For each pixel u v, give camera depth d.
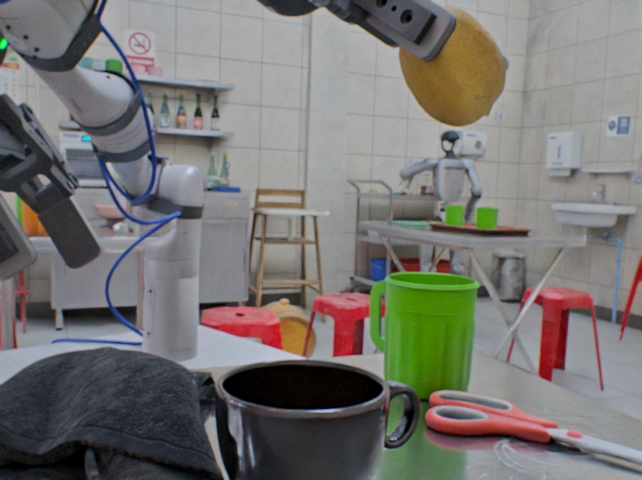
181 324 1.085
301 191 4.587
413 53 0.278
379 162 5.055
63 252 0.374
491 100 0.294
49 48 0.703
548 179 5.275
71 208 0.373
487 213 2.657
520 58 5.489
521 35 5.468
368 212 5.063
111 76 0.854
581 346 3.937
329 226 4.875
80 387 0.432
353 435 0.329
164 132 4.192
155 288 1.074
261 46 4.578
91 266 3.861
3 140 0.326
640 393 3.049
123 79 0.880
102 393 0.413
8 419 0.413
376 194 4.620
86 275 3.855
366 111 4.963
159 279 1.071
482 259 5.555
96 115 0.828
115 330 3.909
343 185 4.886
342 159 4.859
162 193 1.056
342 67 4.779
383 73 4.986
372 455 0.344
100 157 0.917
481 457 0.445
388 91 5.020
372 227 3.078
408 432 0.402
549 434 0.469
